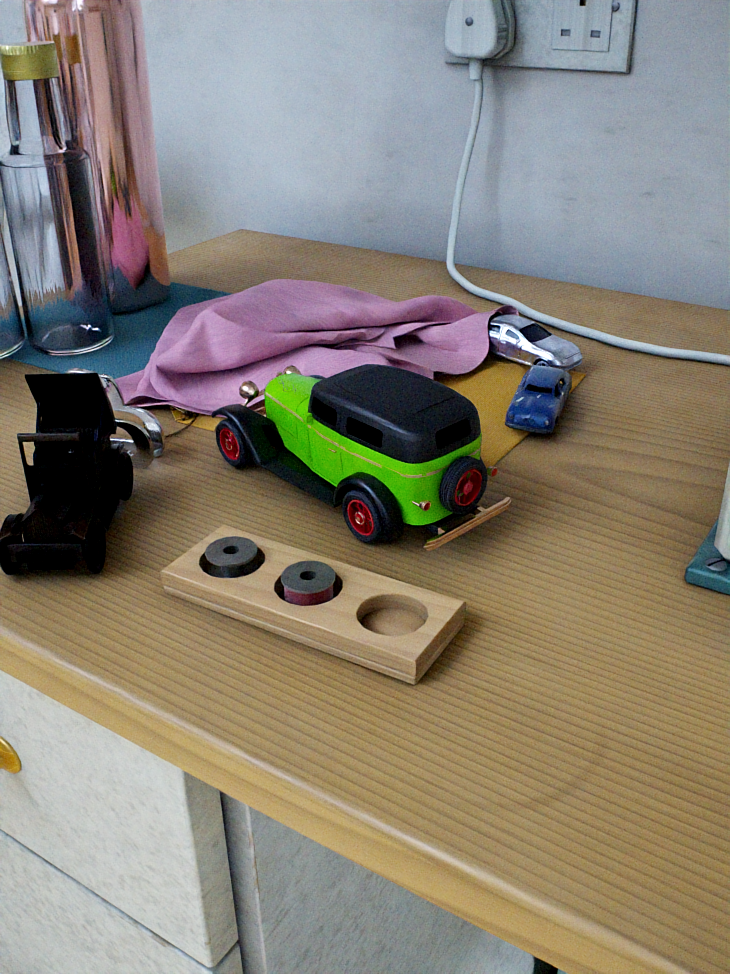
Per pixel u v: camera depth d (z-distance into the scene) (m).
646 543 0.408
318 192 0.854
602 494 0.445
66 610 0.372
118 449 0.436
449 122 0.757
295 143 0.846
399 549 0.407
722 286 0.692
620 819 0.278
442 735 0.310
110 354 0.609
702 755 0.300
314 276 0.748
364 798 0.288
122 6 0.591
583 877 0.261
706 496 0.441
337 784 0.293
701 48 0.634
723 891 0.256
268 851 0.402
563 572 0.390
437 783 0.292
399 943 0.570
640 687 0.328
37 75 0.535
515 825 0.277
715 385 0.553
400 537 0.415
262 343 0.537
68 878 0.458
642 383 0.556
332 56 0.790
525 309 0.657
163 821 0.376
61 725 0.391
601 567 0.393
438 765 0.299
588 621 0.361
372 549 0.407
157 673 0.339
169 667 0.342
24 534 0.379
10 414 0.533
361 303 0.611
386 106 0.782
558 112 0.706
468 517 0.429
